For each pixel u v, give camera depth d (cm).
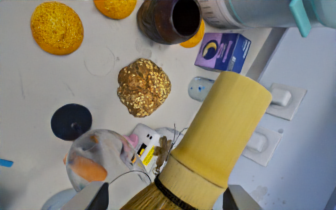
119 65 42.0
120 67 42.3
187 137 9.2
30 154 37.2
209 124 8.8
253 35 62.1
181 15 39.8
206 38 51.0
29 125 36.0
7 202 37.1
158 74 43.4
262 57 63.6
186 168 8.5
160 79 43.7
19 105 34.5
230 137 8.6
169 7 32.8
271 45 63.5
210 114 8.9
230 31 53.9
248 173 52.1
